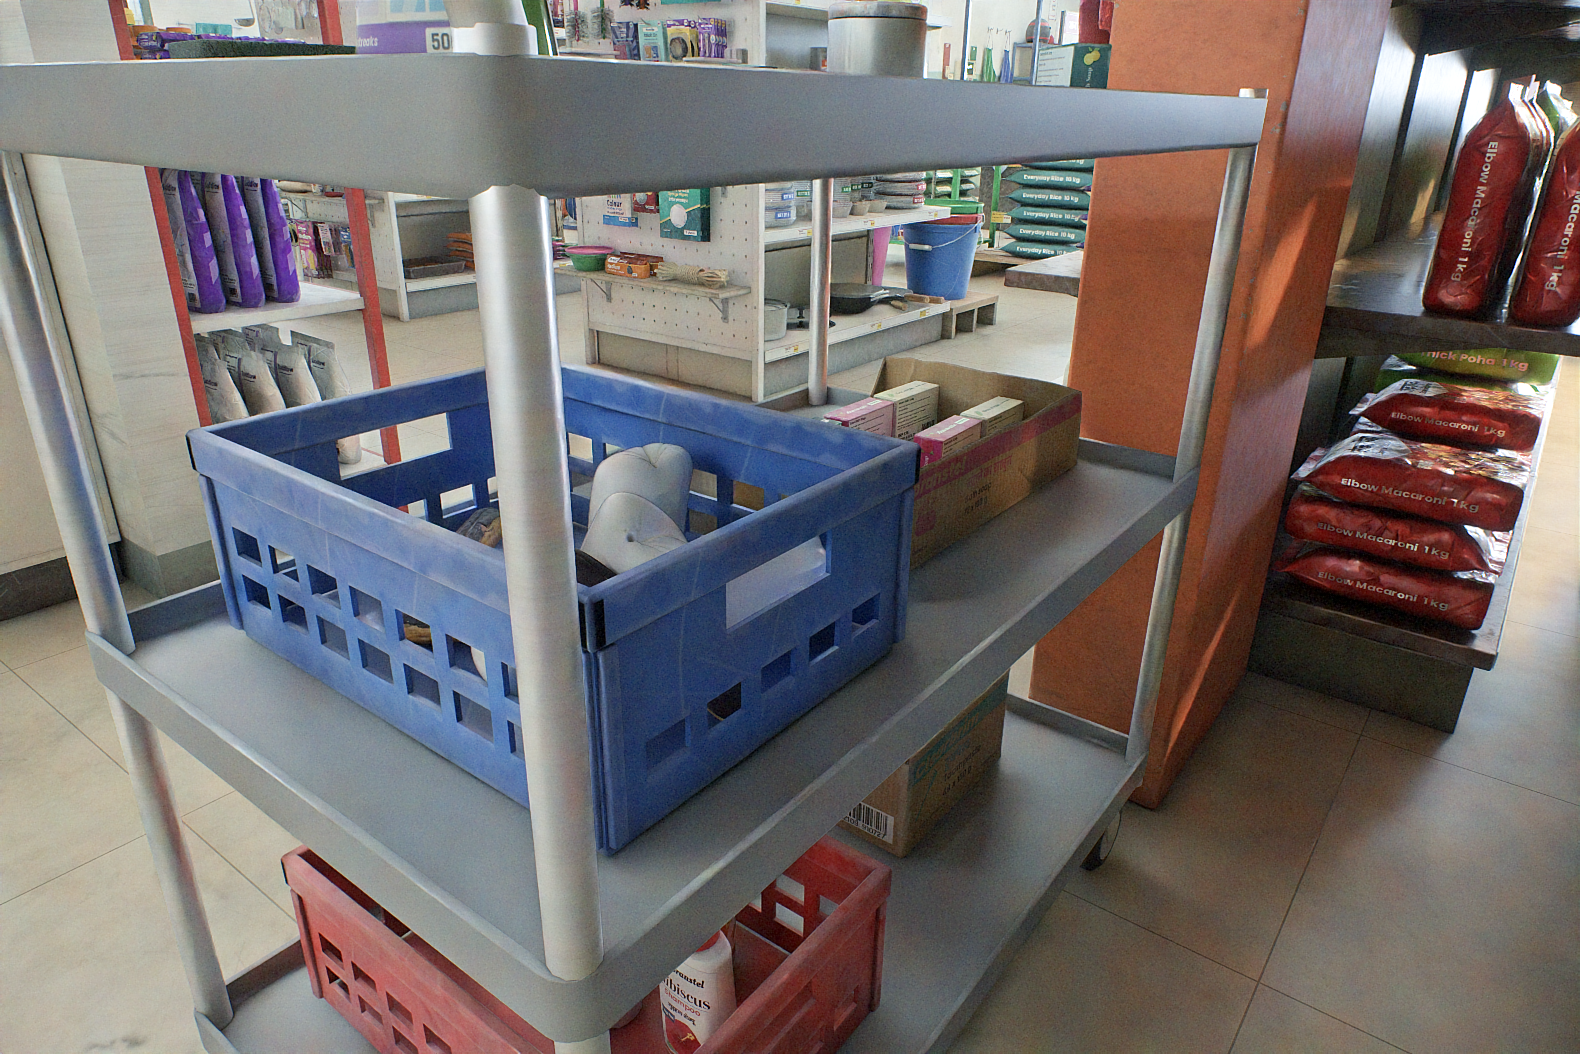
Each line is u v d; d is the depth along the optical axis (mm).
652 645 508
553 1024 441
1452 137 2906
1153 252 1149
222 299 1896
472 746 572
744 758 615
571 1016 438
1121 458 1129
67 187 1597
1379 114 1927
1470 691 1669
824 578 626
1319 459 1675
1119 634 1319
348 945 791
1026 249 5444
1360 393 2677
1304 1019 1059
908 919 978
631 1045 828
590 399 855
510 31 293
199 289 1871
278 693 674
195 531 1886
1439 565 1518
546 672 373
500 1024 671
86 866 1240
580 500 910
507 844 541
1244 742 1523
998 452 957
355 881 530
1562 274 1323
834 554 629
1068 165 5184
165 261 1753
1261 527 1480
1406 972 1119
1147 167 1126
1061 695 1400
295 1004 875
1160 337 1173
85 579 686
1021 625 749
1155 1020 1055
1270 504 1493
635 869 524
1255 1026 1050
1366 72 1286
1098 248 1186
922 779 1044
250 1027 853
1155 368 1187
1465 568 1498
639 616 488
